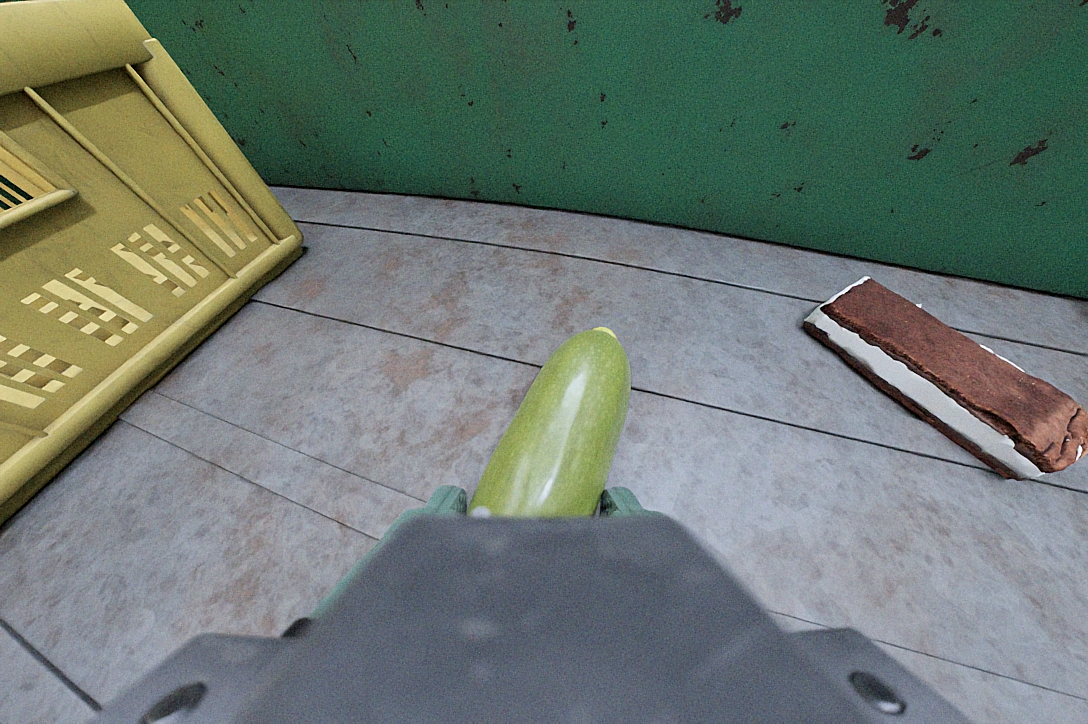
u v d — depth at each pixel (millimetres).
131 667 107
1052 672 97
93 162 142
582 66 194
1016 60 134
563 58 193
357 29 208
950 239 207
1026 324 194
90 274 150
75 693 100
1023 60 134
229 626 115
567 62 195
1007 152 161
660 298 220
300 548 132
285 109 276
